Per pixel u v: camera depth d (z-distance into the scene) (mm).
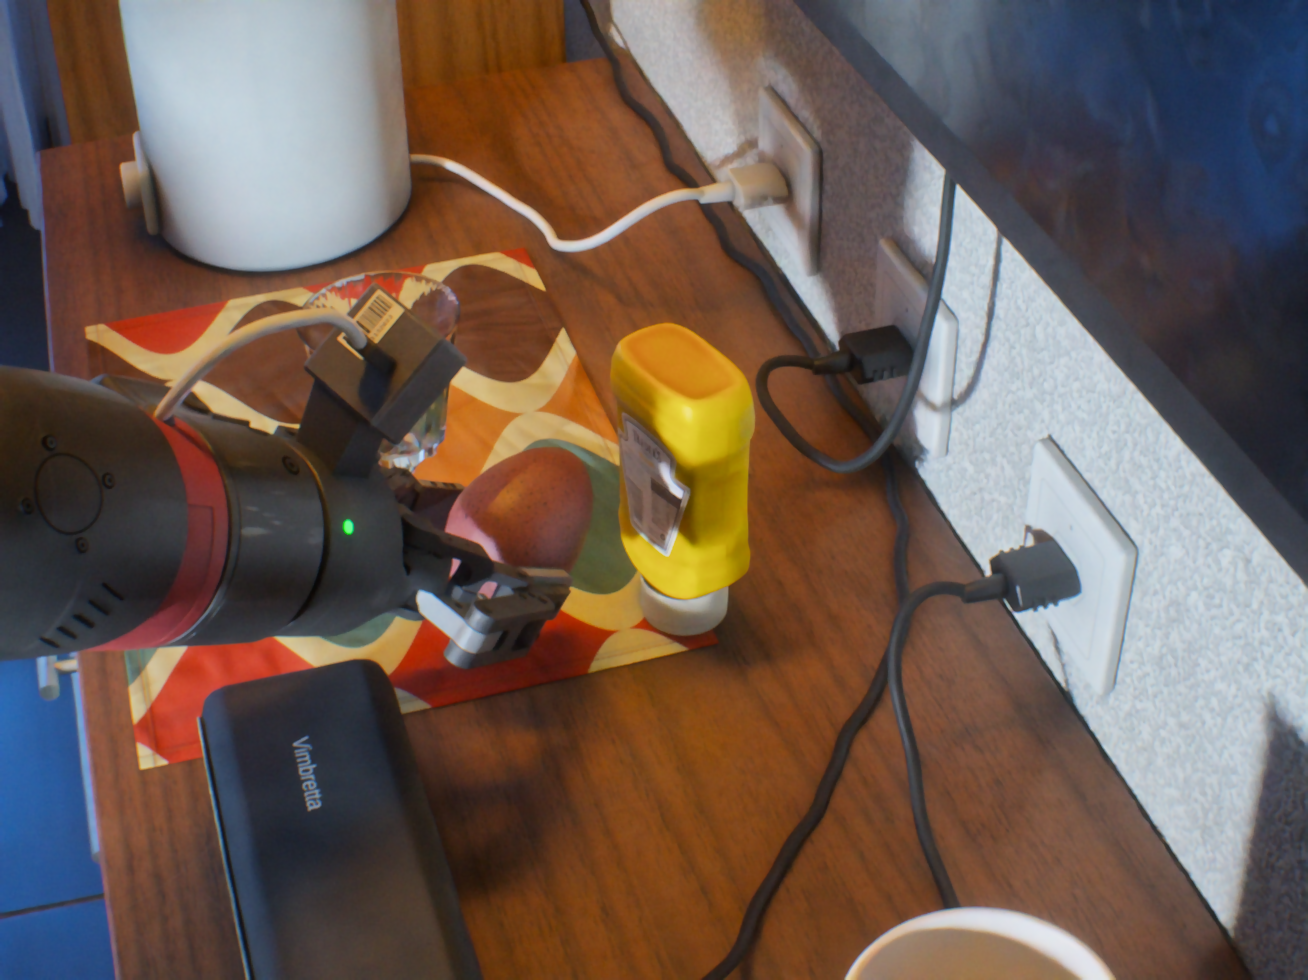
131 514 585
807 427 1054
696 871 794
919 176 946
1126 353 610
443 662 897
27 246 2208
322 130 1138
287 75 1109
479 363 1101
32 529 554
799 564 959
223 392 1076
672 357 854
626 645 909
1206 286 553
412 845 728
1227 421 554
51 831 1465
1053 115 627
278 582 660
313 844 727
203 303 1153
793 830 807
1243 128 517
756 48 1152
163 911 768
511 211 1244
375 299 707
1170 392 586
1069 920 771
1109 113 590
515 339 1121
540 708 874
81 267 1188
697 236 1219
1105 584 806
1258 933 740
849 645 911
